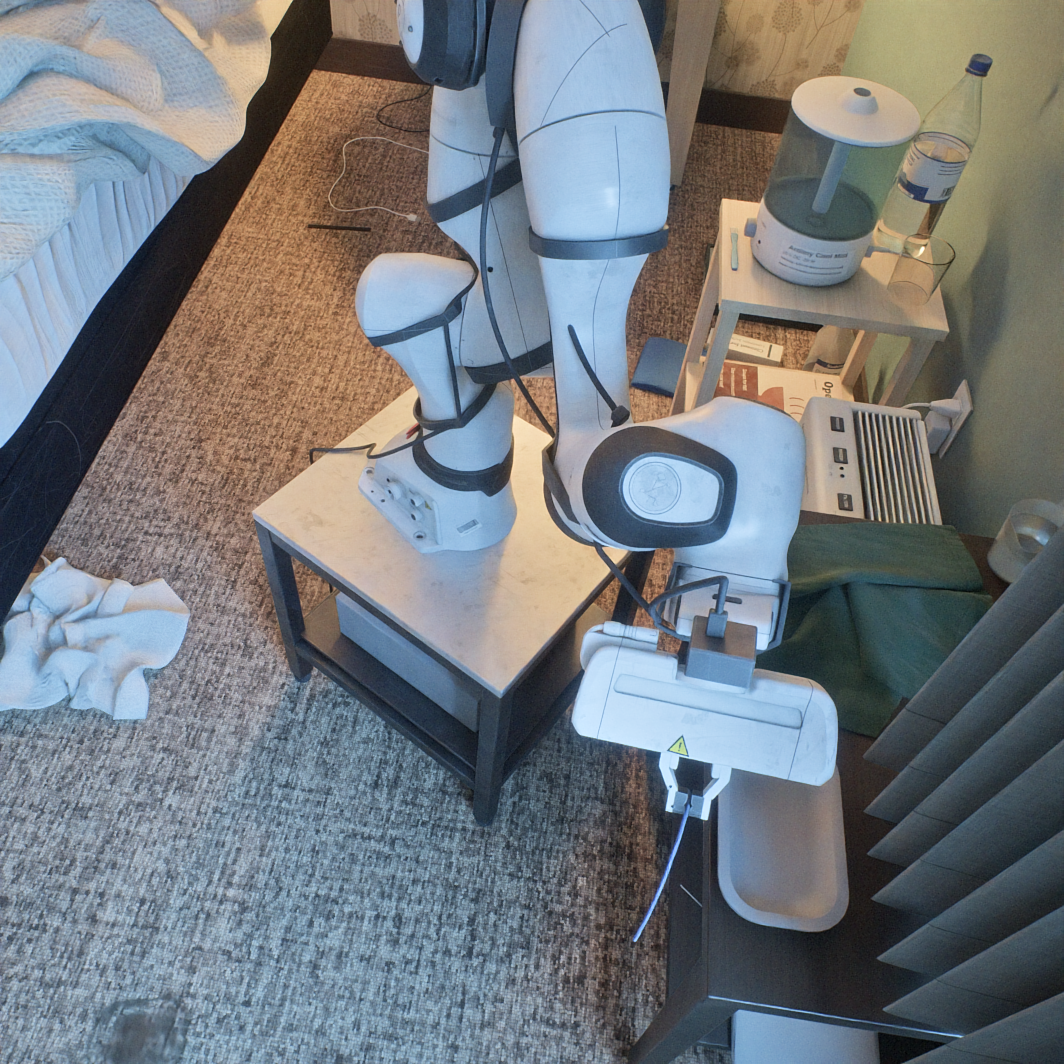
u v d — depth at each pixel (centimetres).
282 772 151.6
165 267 182.3
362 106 277.6
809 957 82.5
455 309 97.6
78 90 141.9
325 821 147.2
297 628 148.7
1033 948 59.1
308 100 277.4
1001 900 63.7
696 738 73.0
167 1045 126.9
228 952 134.6
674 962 121.2
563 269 72.2
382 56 282.4
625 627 75.5
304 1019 130.1
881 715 97.5
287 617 144.5
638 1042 122.7
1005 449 136.1
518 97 68.7
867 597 103.7
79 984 130.6
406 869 143.6
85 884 138.8
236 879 140.9
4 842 141.6
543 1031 131.4
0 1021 127.2
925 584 106.2
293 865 142.7
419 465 119.2
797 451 71.0
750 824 89.2
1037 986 63.7
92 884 138.9
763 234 152.5
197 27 175.9
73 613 160.9
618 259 71.1
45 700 155.0
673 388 211.8
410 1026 130.6
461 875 143.7
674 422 70.4
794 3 257.8
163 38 159.3
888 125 136.0
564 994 134.5
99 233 153.8
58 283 144.3
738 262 157.2
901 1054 116.6
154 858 141.8
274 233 237.5
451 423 108.7
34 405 149.2
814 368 202.7
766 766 72.0
